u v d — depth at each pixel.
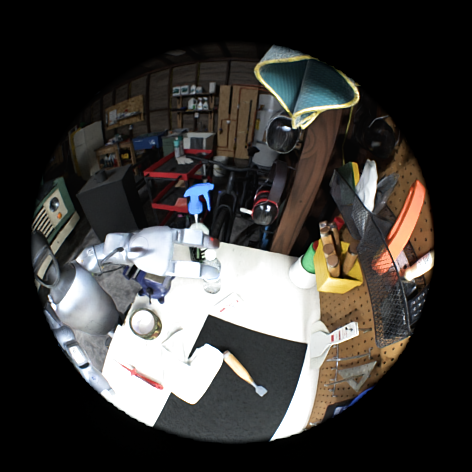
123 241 0.244
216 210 1.228
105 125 2.628
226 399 0.315
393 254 0.169
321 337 0.347
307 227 1.295
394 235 0.166
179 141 1.516
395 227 0.201
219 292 0.571
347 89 0.079
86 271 0.342
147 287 0.490
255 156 2.562
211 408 0.288
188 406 0.283
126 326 0.435
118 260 0.248
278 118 0.321
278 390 0.336
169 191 1.745
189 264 0.266
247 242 1.983
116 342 0.385
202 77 1.945
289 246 0.673
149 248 0.249
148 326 0.453
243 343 0.448
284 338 0.465
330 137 0.335
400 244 0.157
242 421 0.256
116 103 2.227
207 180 1.968
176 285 0.573
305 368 0.386
